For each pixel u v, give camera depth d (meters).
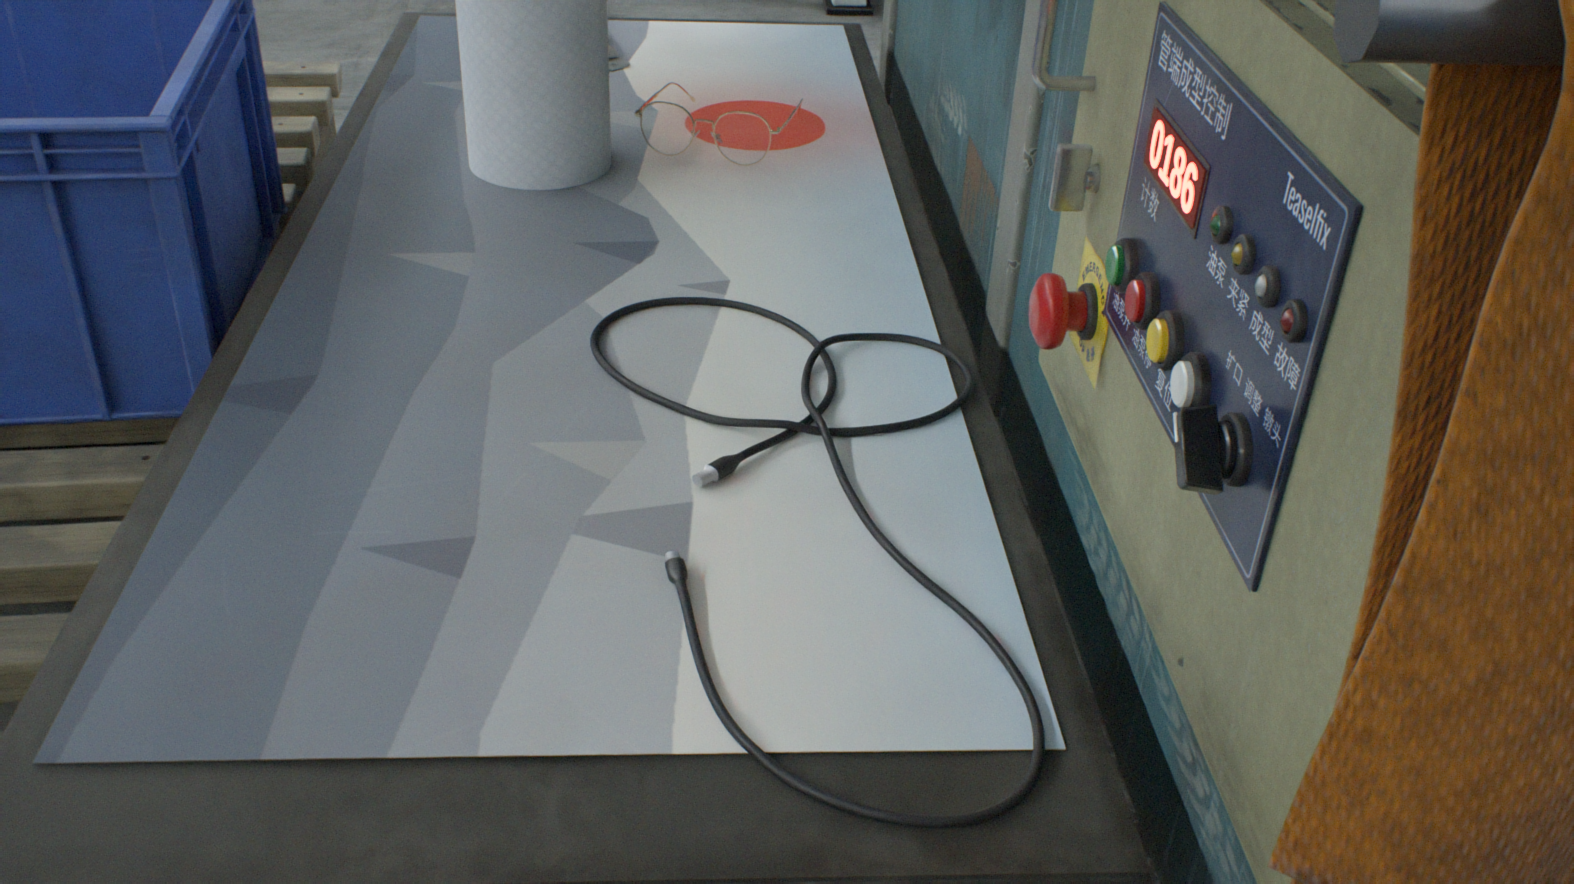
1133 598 0.786
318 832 0.639
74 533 1.010
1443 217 0.190
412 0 2.545
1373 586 0.221
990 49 1.156
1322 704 0.488
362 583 0.780
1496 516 0.187
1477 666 0.200
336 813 0.649
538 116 1.199
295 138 1.664
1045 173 0.978
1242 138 0.551
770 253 1.147
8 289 1.056
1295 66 0.511
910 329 1.049
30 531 1.010
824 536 0.832
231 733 0.683
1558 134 0.155
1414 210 0.190
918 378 0.989
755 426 0.917
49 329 1.078
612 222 1.185
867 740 0.695
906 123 1.584
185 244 1.049
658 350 1.008
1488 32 0.161
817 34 1.633
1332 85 0.482
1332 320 0.482
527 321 1.036
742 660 0.740
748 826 0.651
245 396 0.936
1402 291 0.435
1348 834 0.220
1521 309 0.170
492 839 0.639
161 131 1.002
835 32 1.642
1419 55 0.163
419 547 0.809
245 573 0.784
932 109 1.420
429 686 0.715
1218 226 0.563
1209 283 0.585
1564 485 0.184
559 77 1.187
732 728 0.691
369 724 0.691
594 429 0.919
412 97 1.411
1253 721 0.546
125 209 1.038
